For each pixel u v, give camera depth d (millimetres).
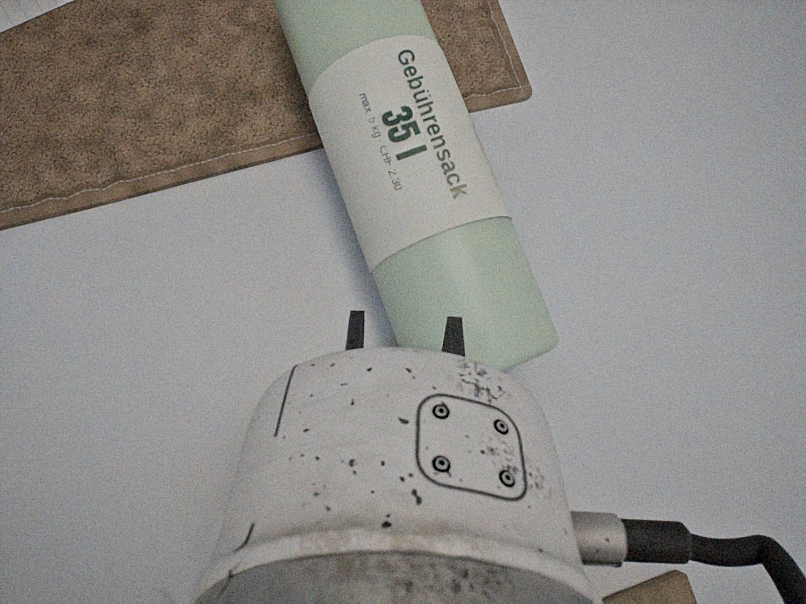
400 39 224
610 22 318
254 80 281
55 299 251
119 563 230
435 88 224
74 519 232
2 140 260
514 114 298
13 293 249
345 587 79
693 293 286
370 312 265
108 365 247
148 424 243
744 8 332
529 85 298
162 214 265
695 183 301
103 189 260
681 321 282
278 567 84
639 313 281
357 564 81
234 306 259
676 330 281
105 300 253
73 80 270
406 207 214
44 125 264
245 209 270
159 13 283
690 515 261
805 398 280
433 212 212
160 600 229
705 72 318
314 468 108
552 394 266
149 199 266
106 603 226
